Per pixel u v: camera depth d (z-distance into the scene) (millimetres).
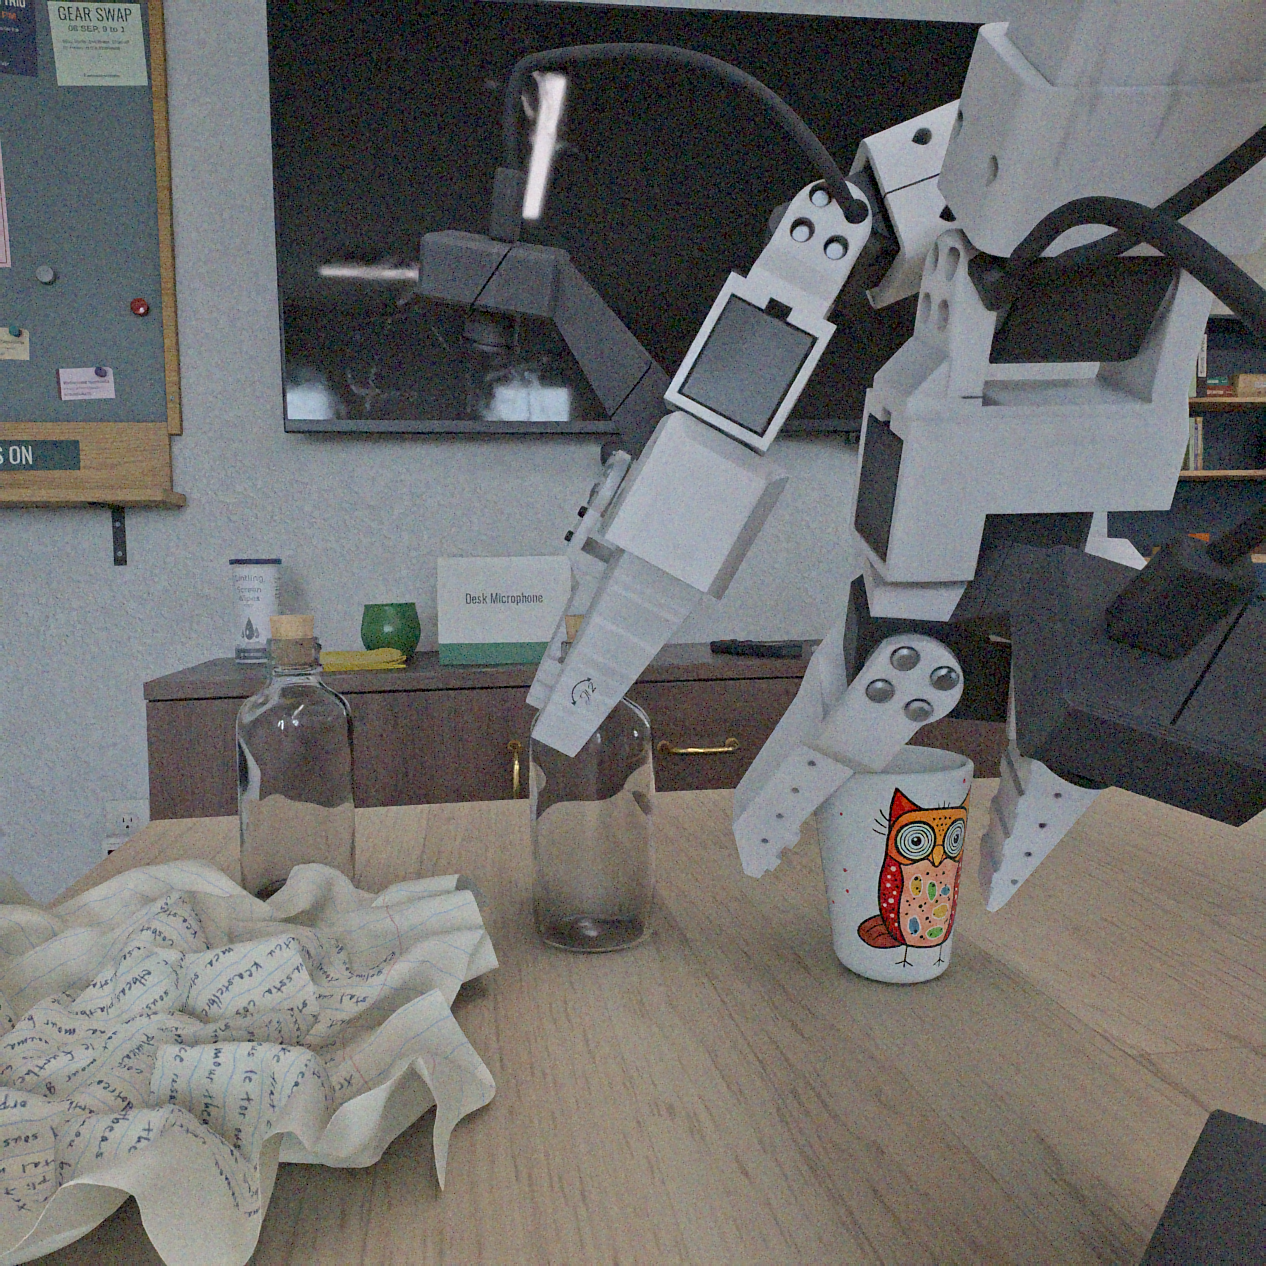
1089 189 172
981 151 179
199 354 1693
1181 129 165
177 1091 184
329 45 1614
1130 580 161
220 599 1716
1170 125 165
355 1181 188
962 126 187
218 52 1676
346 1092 202
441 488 1756
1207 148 168
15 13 1628
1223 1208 137
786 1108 211
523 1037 244
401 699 1352
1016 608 170
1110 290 192
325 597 1738
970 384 201
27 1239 141
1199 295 196
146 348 1676
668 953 295
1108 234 178
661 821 447
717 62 243
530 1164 193
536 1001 264
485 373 1669
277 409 1714
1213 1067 225
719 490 254
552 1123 207
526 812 468
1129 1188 182
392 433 1658
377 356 1645
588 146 1675
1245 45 159
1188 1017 249
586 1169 191
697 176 1701
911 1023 248
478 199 1655
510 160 264
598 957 293
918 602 226
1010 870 258
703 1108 211
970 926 314
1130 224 141
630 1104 213
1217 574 138
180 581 1706
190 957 226
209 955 225
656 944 302
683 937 307
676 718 1404
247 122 1687
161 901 256
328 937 271
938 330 203
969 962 286
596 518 304
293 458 1721
